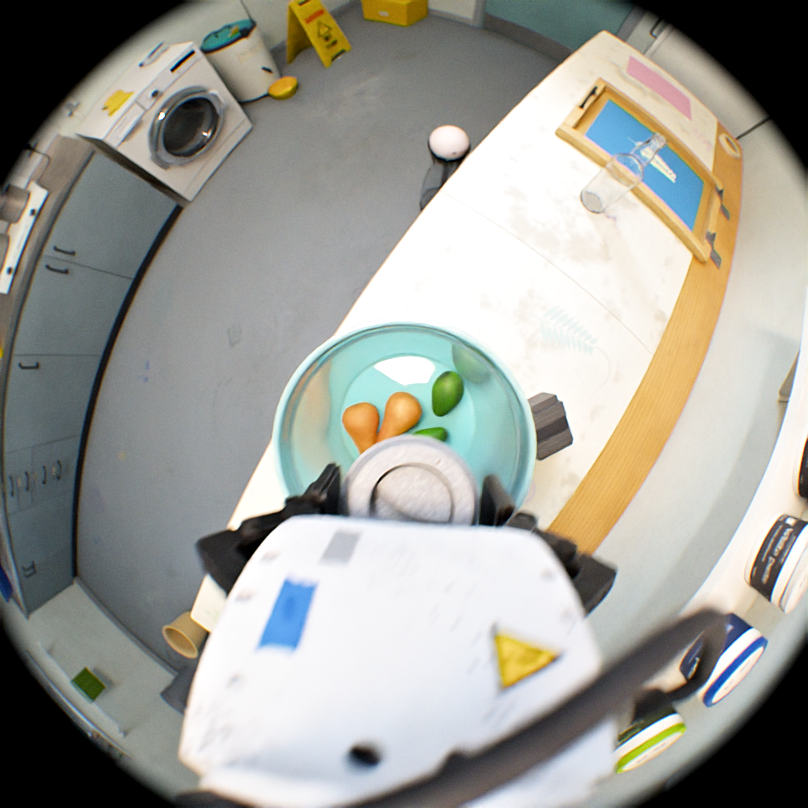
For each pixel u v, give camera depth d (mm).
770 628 166
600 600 99
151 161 938
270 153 1389
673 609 378
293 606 66
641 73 511
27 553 979
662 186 575
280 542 94
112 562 1672
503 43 1250
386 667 51
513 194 602
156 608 1696
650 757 151
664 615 387
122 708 1009
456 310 630
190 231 1438
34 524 1069
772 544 185
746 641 150
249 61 960
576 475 658
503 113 1341
